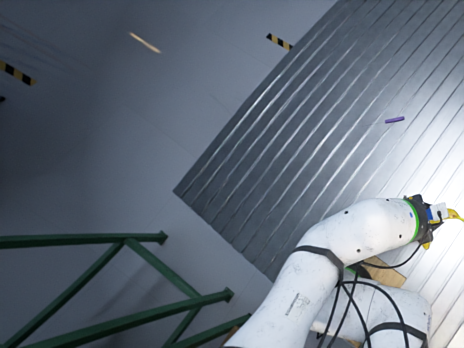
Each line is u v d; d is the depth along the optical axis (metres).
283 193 0.860
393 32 0.991
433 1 1.026
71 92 1.801
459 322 0.774
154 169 1.676
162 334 1.452
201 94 1.800
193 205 0.846
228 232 0.827
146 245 1.565
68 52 1.873
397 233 0.509
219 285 1.515
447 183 0.875
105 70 1.844
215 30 1.924
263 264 0.807
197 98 1.793
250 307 1.490
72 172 1.670
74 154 1.698
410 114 0.916
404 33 0.990
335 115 0.915
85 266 1.538
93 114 1.765
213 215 0.839
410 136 0.898
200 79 1.828
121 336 1.451
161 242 1.563
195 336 1.103
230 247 1.566
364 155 0.884
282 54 1.866
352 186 0.862
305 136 0.899
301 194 0.863
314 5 1.966
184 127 1.743
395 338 0.458
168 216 1.606
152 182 1.656
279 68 0.959
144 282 1.516
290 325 0.379
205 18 1.950
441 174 0.871
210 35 1.914
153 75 1.837
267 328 0.356
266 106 0.925
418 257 0.827
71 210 1.614
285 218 0.851
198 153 1.701
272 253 0.814
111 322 0.942
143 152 1.703
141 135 1.730
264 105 0.926
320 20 1.007
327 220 0.531
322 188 0.860
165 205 1.621
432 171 0.873
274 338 0.349
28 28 1.911
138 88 1.812
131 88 1.812
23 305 1.495
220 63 1.856
